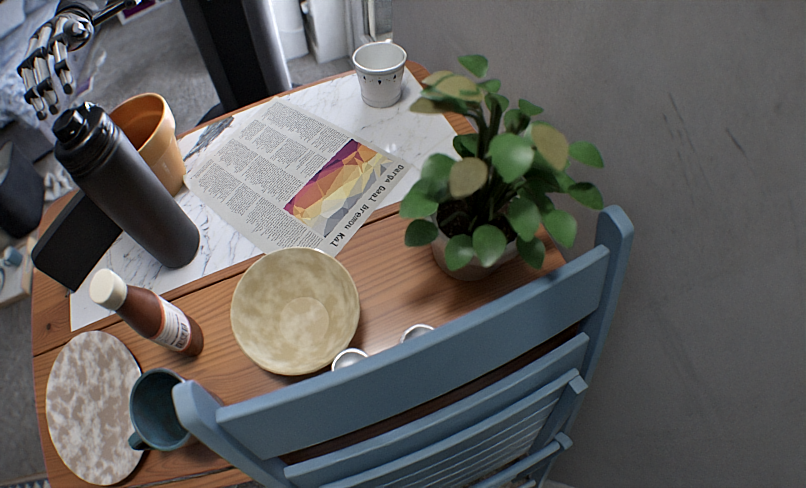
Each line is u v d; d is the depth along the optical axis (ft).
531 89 1.350
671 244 0.939
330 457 1.075
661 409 1.123
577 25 0.965
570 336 1.388
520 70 1.362
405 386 0.945
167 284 1.418
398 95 1.870
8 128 4.075
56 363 1.140
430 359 0.921
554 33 1.083
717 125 0.650
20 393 3.046
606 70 0.945
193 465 1.065
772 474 0.564
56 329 1.279
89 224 1.330
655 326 1.094
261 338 1.242
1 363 3.202
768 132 0.512
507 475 1.570
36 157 4.933
